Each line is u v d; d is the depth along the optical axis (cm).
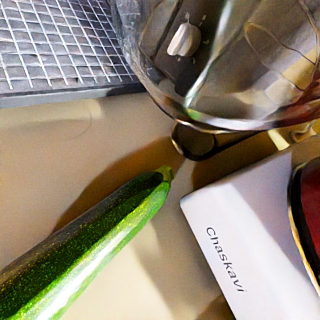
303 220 16.3
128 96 25.9
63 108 21.4
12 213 15.0
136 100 26.1
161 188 17.0
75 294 11.2
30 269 10.4
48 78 19.2
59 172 17.9
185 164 23.6
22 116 19.3
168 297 16.0
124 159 21.0
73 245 11.8
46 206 16.1
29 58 19.3
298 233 15.9
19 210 15.3
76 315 13.5
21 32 20.3
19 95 17.0
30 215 15.4
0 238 14.0
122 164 20.6
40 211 15.8
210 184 16.4
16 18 20.9
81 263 11.4
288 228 16.2
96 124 21.9
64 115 21.0
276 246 14.8
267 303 13.3
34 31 21.3
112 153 20.8
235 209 15.2
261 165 19.1
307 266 14.8
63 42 22.4
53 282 10.3
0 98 16.2
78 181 18.1
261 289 13.5
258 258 13.9
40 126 19.4
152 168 21.7
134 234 14.7
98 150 20.4
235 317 15.6
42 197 16.3
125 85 23.6
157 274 16.5
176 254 17.9
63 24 23.9
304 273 14.5
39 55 20.1
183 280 17.0
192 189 22.2
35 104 18.9
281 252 14.7
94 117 22.3
